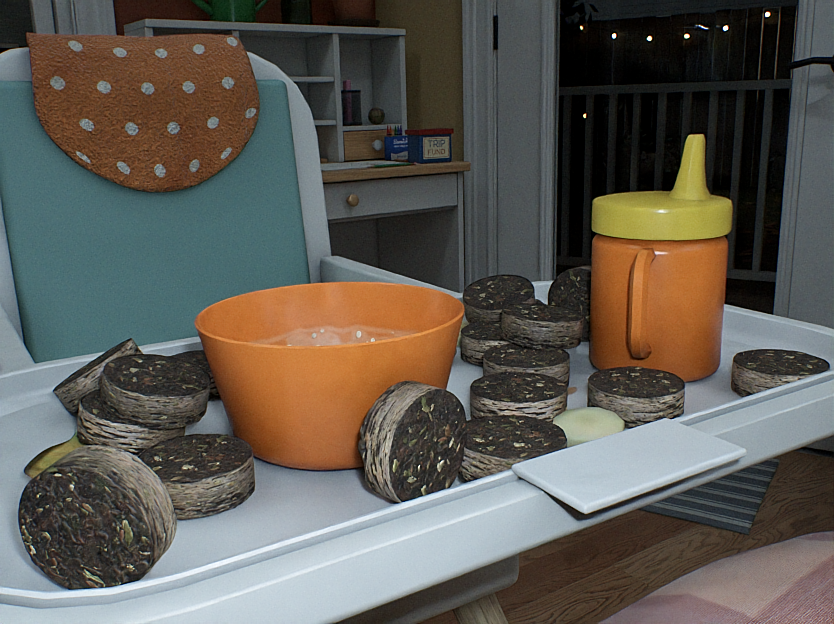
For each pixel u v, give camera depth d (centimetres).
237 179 81.7
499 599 151.9
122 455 25.1
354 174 198.8
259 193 82.9
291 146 84.6
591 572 159.9
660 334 41.8
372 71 246.7
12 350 55.4
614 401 37.1
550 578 158.2
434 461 30.3
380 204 207.3
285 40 229.4
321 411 31.3
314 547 24.9
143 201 77.1
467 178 242.3
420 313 39.4
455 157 245.4
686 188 41.7
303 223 86.0
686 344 41.9
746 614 18.7
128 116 75.7
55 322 73.6
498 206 241.7
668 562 162.6
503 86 232.7
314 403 31.1
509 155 236.4
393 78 238.5
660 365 42.2
